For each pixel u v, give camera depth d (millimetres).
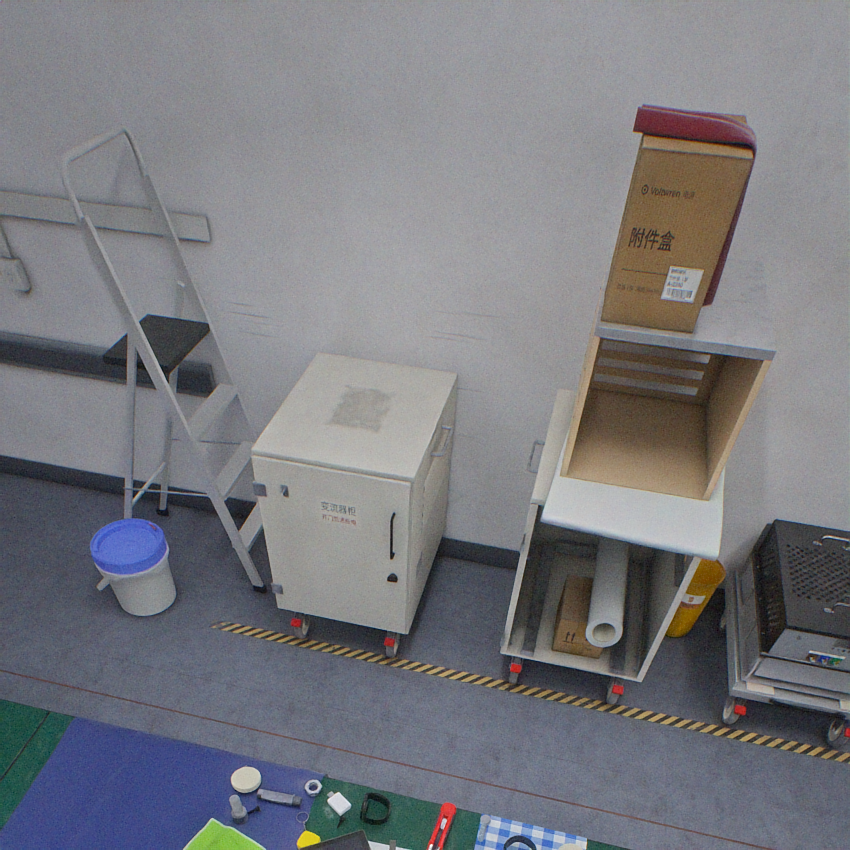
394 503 1952
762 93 1586
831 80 1542
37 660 2510
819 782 2270
